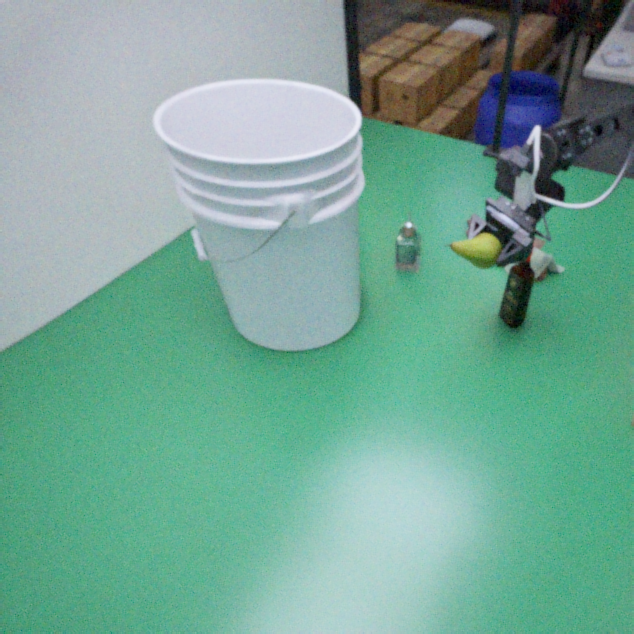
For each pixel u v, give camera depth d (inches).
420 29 129.86
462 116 120.11
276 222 30.79
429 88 111.15
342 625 26.64
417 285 45.73
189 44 43.64
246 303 36.37
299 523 30.20
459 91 124.50
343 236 34.64
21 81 34.73
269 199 29.82
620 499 32.28
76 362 37.72
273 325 37.39
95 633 26.00
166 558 28.56
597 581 28.79
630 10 98.57
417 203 54.87
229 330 40.71
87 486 31.24
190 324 40.93
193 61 44.36
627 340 42.07
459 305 44.17
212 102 34.76
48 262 38.78
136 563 28.32
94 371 37.24
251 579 27.98
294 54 54.91
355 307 40.68
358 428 34.95
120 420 34.52
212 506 30.70
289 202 29.88
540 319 43.39
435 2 220.88
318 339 39.20
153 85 41.81
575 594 28.25
